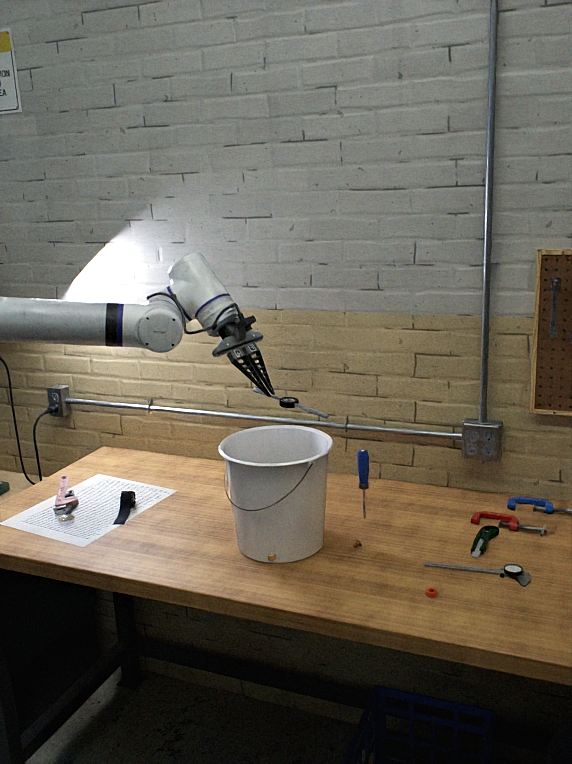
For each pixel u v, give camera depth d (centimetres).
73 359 261.4
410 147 198.7
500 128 189.0
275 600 164.2
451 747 223.1
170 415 251.5
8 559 190.4
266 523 176.5
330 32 199.2
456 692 236.0
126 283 244.7
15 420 265.7
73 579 183.2
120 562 183.6
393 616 156.3
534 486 209.2
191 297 180.4
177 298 180.3
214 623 267.3
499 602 159.6
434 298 206.6
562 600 159.3
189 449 252.0
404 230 205.0
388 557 180.2
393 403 219.2
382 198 205.1
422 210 201.7
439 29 188.6
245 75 211.2
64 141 240.0
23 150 247.1
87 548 191.4
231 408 241.4
